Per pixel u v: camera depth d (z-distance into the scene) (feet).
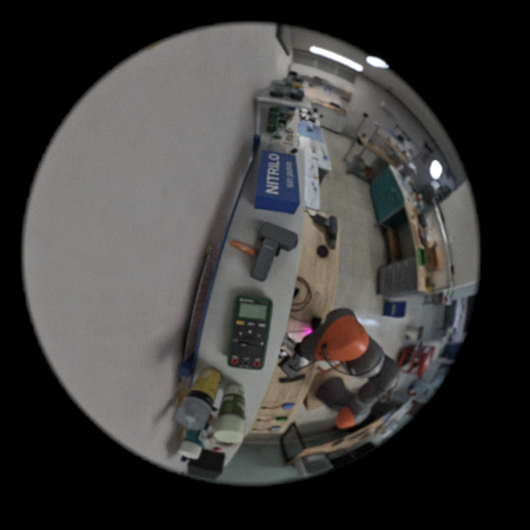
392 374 0.611
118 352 0.354
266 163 1.253
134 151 0.316
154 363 0.657
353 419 0.657
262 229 1.127
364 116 5.850
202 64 0.233
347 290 5.420
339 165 7.712
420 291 2.764
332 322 0.992
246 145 1.841
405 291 3.364
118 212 0.358
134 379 0.406
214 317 1.053
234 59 0.354
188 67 0.196
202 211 1.143
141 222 0.504
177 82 0.243
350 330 0.798
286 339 1.347
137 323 0.536
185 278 1.100
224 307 1.078
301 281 2.588
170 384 0.853
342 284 5.497
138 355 0.505
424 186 7.857
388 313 4.575
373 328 4.842
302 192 1.397
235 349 0.883
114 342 0.345
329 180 7.144
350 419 0.692
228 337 1.011
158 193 0.561
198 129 0.636
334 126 8.716
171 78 0.196
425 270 2.753
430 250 2.544
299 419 3.466
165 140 0.444
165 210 0.661
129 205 0.405
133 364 0.441
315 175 3.597
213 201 1.323
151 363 0.621
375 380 0.766
